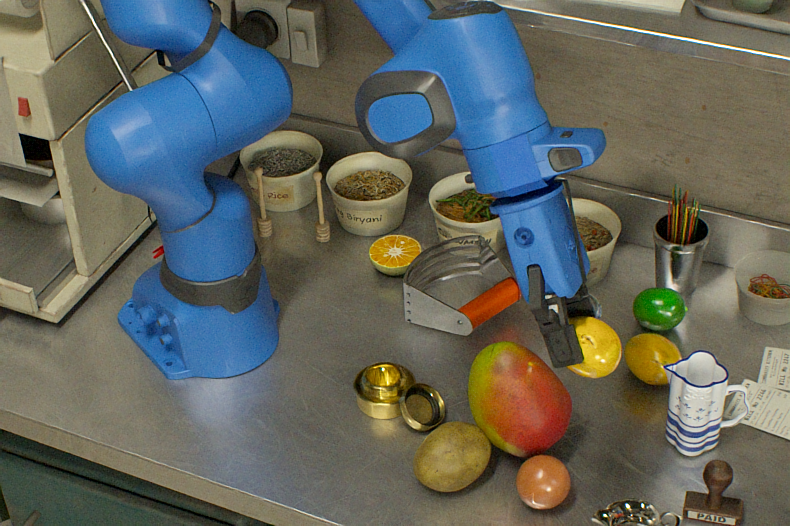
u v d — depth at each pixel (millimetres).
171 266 1792
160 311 1858
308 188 2095
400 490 1686
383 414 1768
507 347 1638
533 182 1410
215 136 1658
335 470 1719
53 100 1810
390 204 2011
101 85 1893
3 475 2090
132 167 1621
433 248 1917
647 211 1939
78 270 1985
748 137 1812
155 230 2104
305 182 2081
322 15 2005
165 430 1795
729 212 1886
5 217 2086
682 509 1624
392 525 1647
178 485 1763
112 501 2003
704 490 1642
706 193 1893
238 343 1839
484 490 1674
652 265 1946
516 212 1428
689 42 1470
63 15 1782
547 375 1638
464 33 1387
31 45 1825
